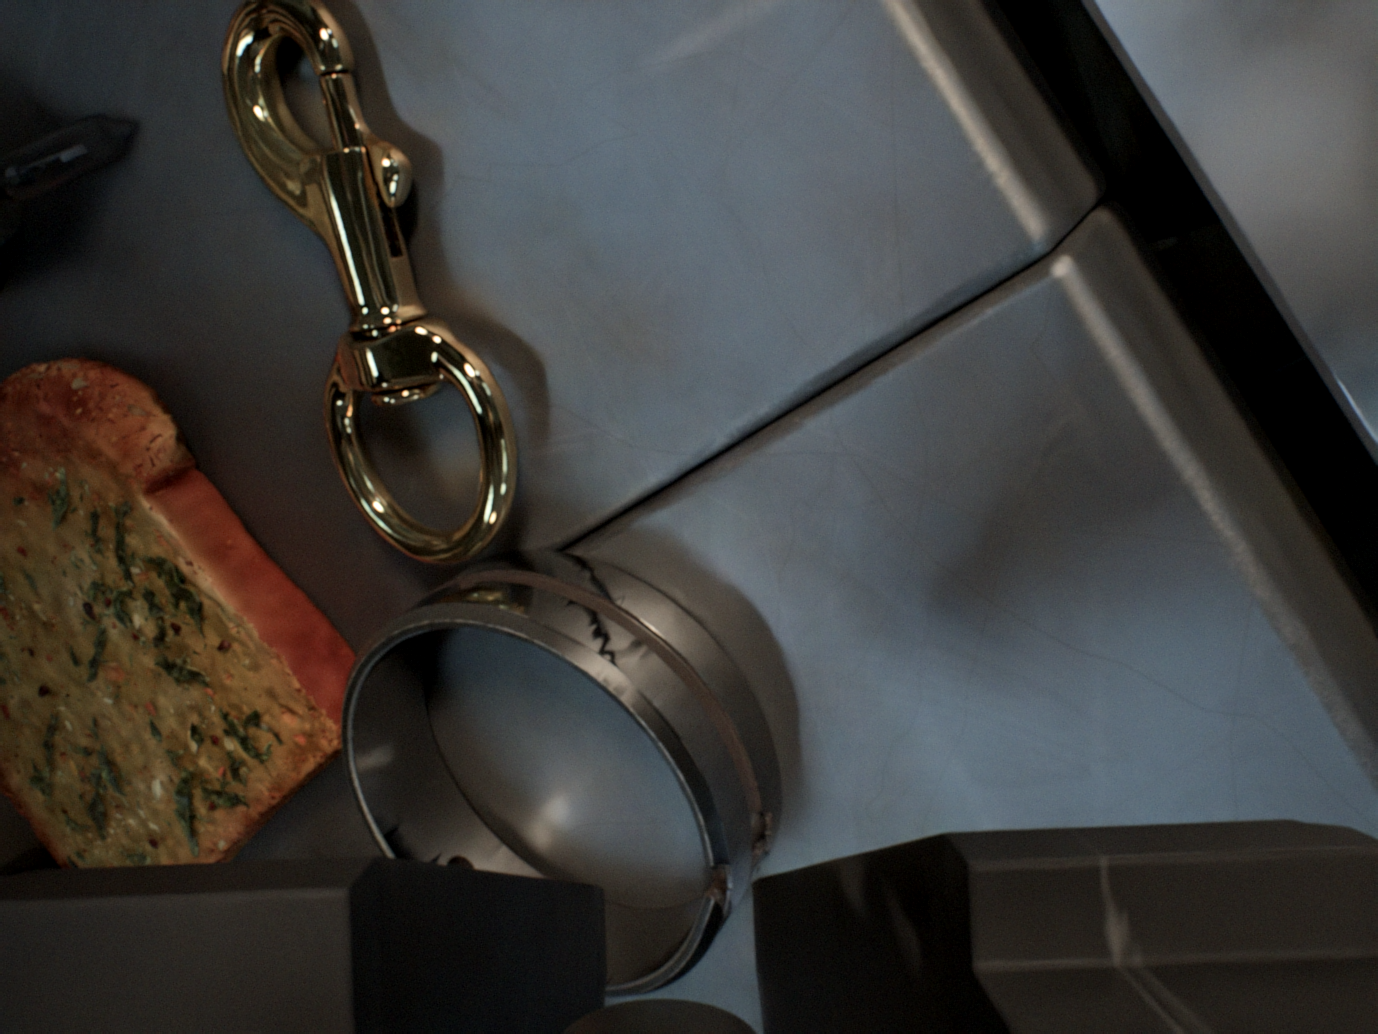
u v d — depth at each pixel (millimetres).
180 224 200
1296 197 138
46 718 257
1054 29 751
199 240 200
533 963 103
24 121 209
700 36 147
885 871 83
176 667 225
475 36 161
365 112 174
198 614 216
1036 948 66
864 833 182
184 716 233
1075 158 161
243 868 70
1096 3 140
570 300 170
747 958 203
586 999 122
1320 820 148
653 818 201
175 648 225
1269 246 141
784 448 163
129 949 66
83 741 253
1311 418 844
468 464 191
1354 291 139
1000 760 166
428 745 215
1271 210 140
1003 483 150
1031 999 62
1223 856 66
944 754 170
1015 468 149
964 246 141
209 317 205
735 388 163
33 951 66
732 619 178
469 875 88
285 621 214
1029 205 137
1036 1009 61
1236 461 153
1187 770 153
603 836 209
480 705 211
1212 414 154
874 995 87
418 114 170
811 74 142
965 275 143
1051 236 138
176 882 68
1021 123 148
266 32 169
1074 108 769
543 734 206
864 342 152
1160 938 66
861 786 178
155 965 66
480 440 173
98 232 210
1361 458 596
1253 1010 60
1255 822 71
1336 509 560
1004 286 143
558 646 166
